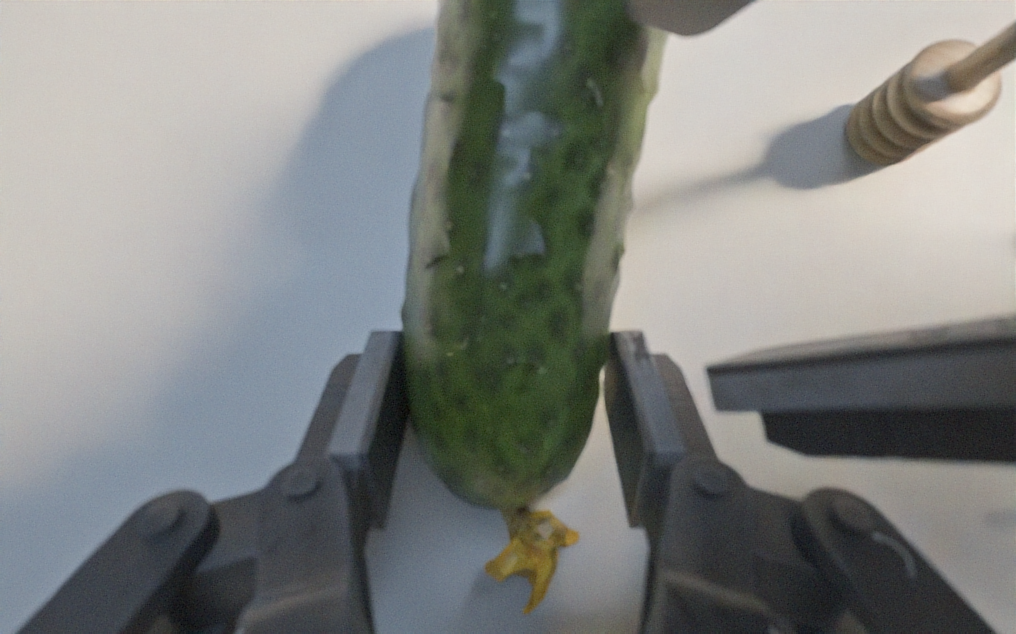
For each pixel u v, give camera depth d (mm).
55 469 143
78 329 146
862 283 138
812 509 77
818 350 65
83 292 147
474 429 95
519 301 90
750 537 73
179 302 146
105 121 152
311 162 148
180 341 145
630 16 81
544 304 91
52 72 154
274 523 75
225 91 151
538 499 136
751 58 145
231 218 148
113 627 63
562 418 98
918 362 54
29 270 149
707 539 73
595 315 100
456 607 135
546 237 89
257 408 142
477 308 91
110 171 151
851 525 73
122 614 65
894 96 123
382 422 98
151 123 151
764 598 82
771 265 139
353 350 142
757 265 140
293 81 151
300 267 145
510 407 94
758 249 140
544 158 89
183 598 76
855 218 140
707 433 96
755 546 78
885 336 66
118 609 65
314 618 60
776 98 144
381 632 135
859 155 141
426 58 150
